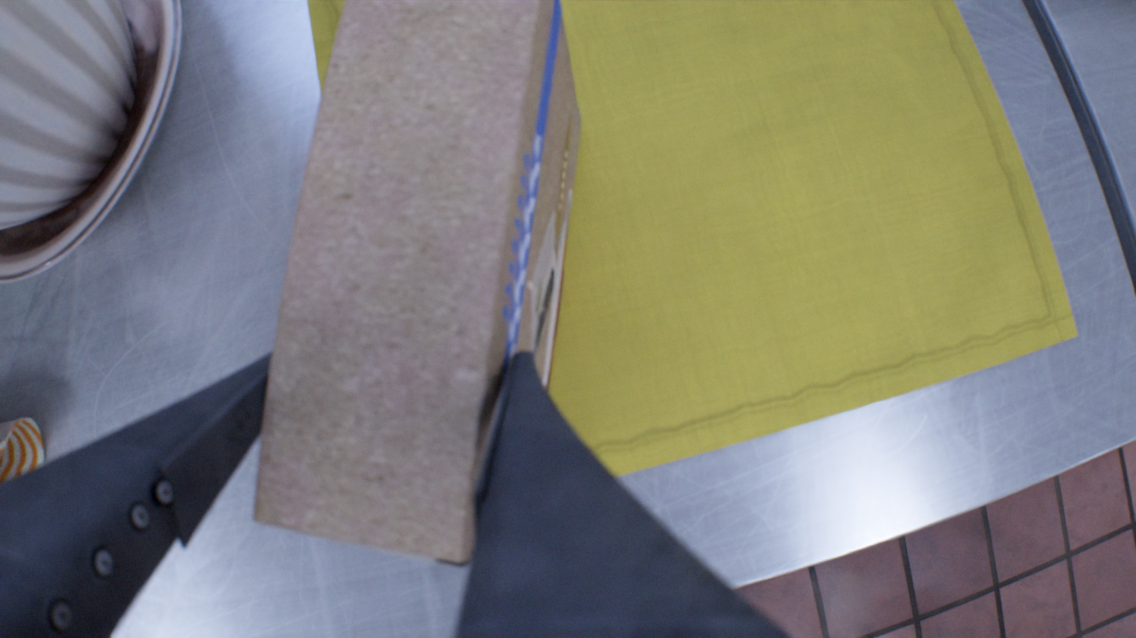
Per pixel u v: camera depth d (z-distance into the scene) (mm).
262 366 141
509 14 140
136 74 258
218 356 252
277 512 132
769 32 246
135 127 259
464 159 138
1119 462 1032
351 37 143
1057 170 231
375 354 135
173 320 255
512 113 138
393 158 139
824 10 245
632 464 233
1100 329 223
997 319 226
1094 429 219
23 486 86
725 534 229
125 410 253
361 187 139
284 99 261
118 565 85
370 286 136
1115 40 234
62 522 79
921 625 1041
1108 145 230
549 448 108
